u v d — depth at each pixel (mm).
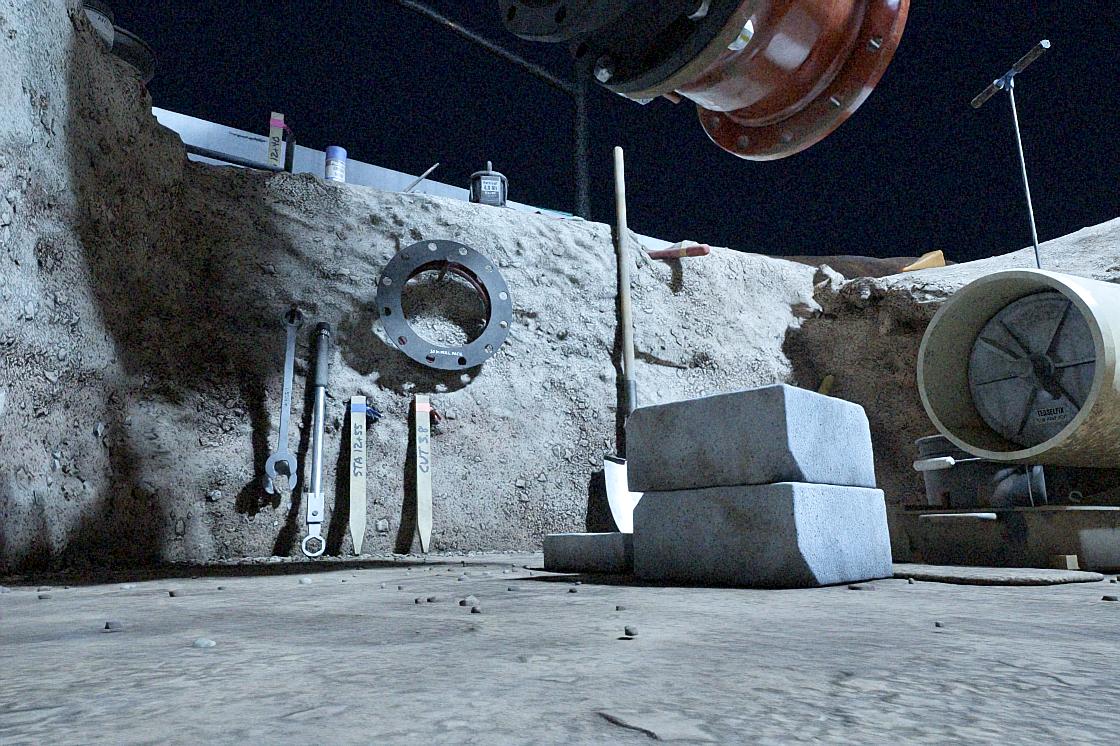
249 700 232
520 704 218
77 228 1369
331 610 504
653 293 2505
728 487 679
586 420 2221
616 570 863
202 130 3613
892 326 2458
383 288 1999
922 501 2338
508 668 278
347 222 2154
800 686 241
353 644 343
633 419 775
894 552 1140
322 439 1819
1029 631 364
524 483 2051
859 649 313
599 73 1066
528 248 2312
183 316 1752
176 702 231
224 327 1883
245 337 1885
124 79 1543
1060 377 1032
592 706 213
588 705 214
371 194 2239
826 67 1134
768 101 1174
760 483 657
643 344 2402
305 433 1862
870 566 708
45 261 1278
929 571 757
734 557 664
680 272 2595
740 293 2719
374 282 2121
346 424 1929
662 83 1027
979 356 1151
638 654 307
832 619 425
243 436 1784
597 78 1092
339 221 2143
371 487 1877
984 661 283
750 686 241
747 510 660
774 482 654
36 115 1196
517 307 2238
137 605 574
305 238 2072
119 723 206
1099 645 323
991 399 1127
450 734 189
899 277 2857
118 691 247
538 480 2073
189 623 441
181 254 1850
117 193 1513
